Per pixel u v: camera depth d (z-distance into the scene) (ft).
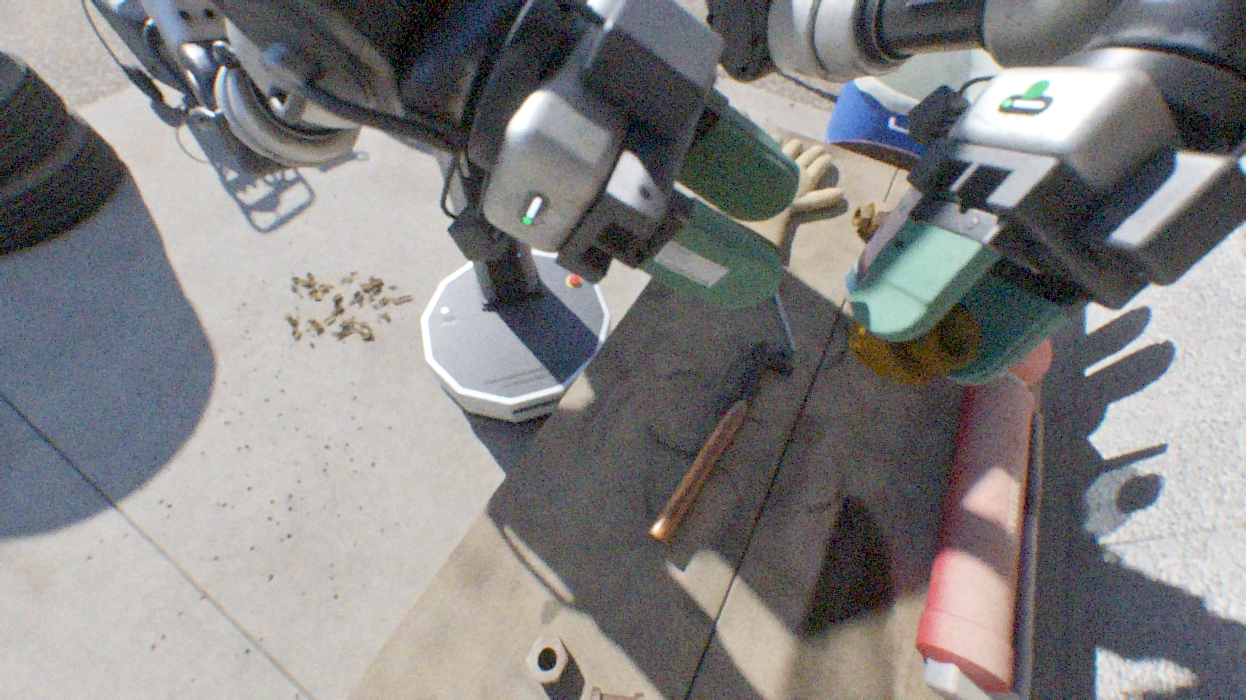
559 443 1.527
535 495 1.433
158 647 3.409
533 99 0.445
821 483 1.485
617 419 1.581
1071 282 0.639
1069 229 0.552
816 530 1.406
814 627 1.260
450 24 0.461
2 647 3.378
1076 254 0.573
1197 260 0.516
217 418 4.391
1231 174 0.462
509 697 1.160
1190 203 0.474
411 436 4.358
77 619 3.486
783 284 1.941
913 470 1.519
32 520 3.850
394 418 4.451
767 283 0.567
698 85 0.440
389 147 6.741
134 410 4.407
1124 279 0.611
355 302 5.191
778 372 1.705
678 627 1.255
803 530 1.404
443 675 1.180
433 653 1.204
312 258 5.525
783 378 1.692
